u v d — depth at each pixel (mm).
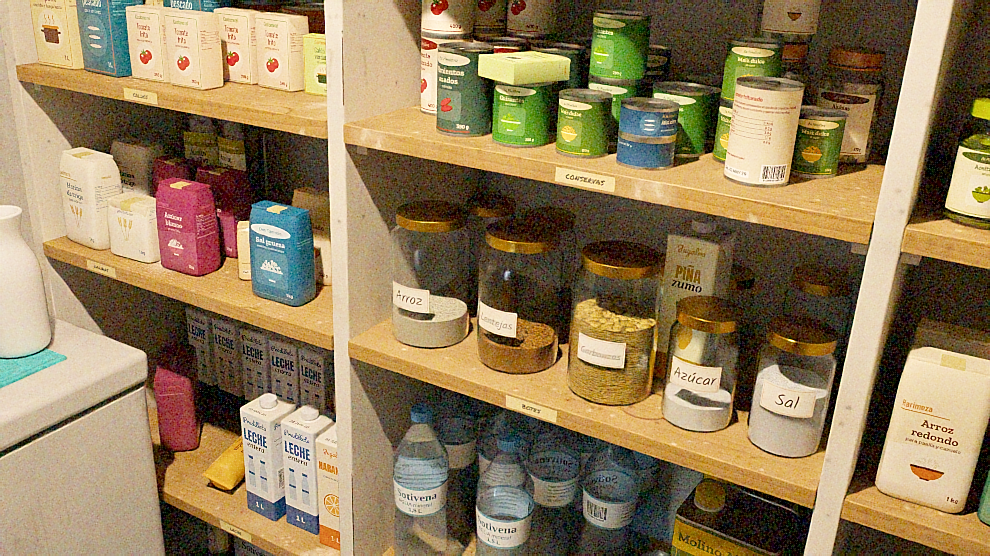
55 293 1668
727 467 1052
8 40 1496
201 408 1913
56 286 1667
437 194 1431
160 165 1608
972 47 1133
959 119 1166
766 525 1205
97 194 1554
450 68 1113
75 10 1448
